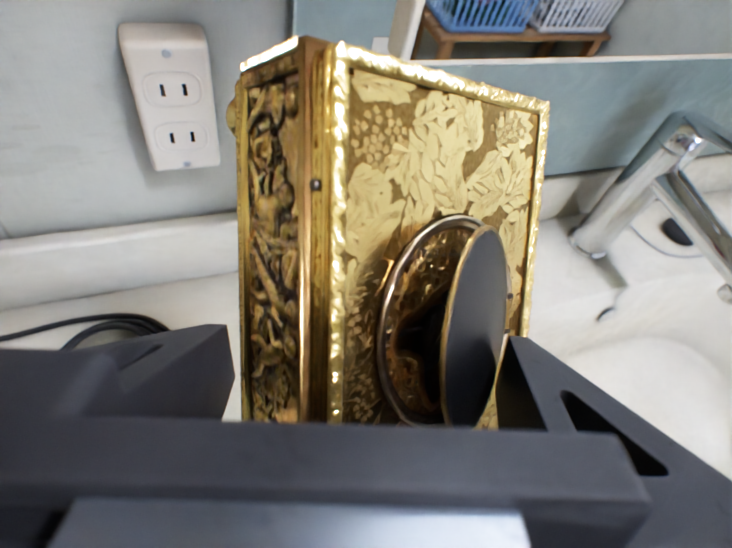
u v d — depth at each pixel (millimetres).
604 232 533
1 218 339
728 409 632
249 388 102
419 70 80
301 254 78
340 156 72
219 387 95
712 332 647
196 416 82
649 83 446
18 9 242
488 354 96
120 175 343
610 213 515
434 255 93
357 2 286
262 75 84
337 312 77
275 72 80
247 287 98
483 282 88
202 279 447
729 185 695
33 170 317
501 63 185
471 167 94
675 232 609
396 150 81
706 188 675
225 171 373
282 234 84
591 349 638
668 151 444
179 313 422
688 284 593
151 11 263
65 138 306
